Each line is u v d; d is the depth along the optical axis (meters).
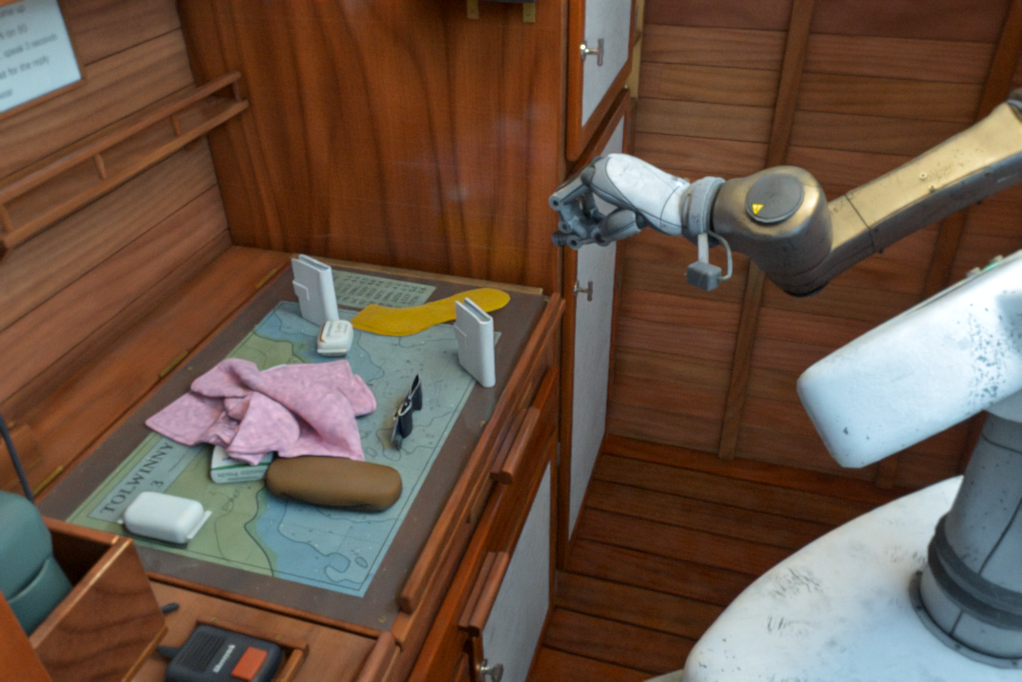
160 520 0.901
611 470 2.247
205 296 1.367
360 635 0.828
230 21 1.271
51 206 1.003
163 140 1.183
